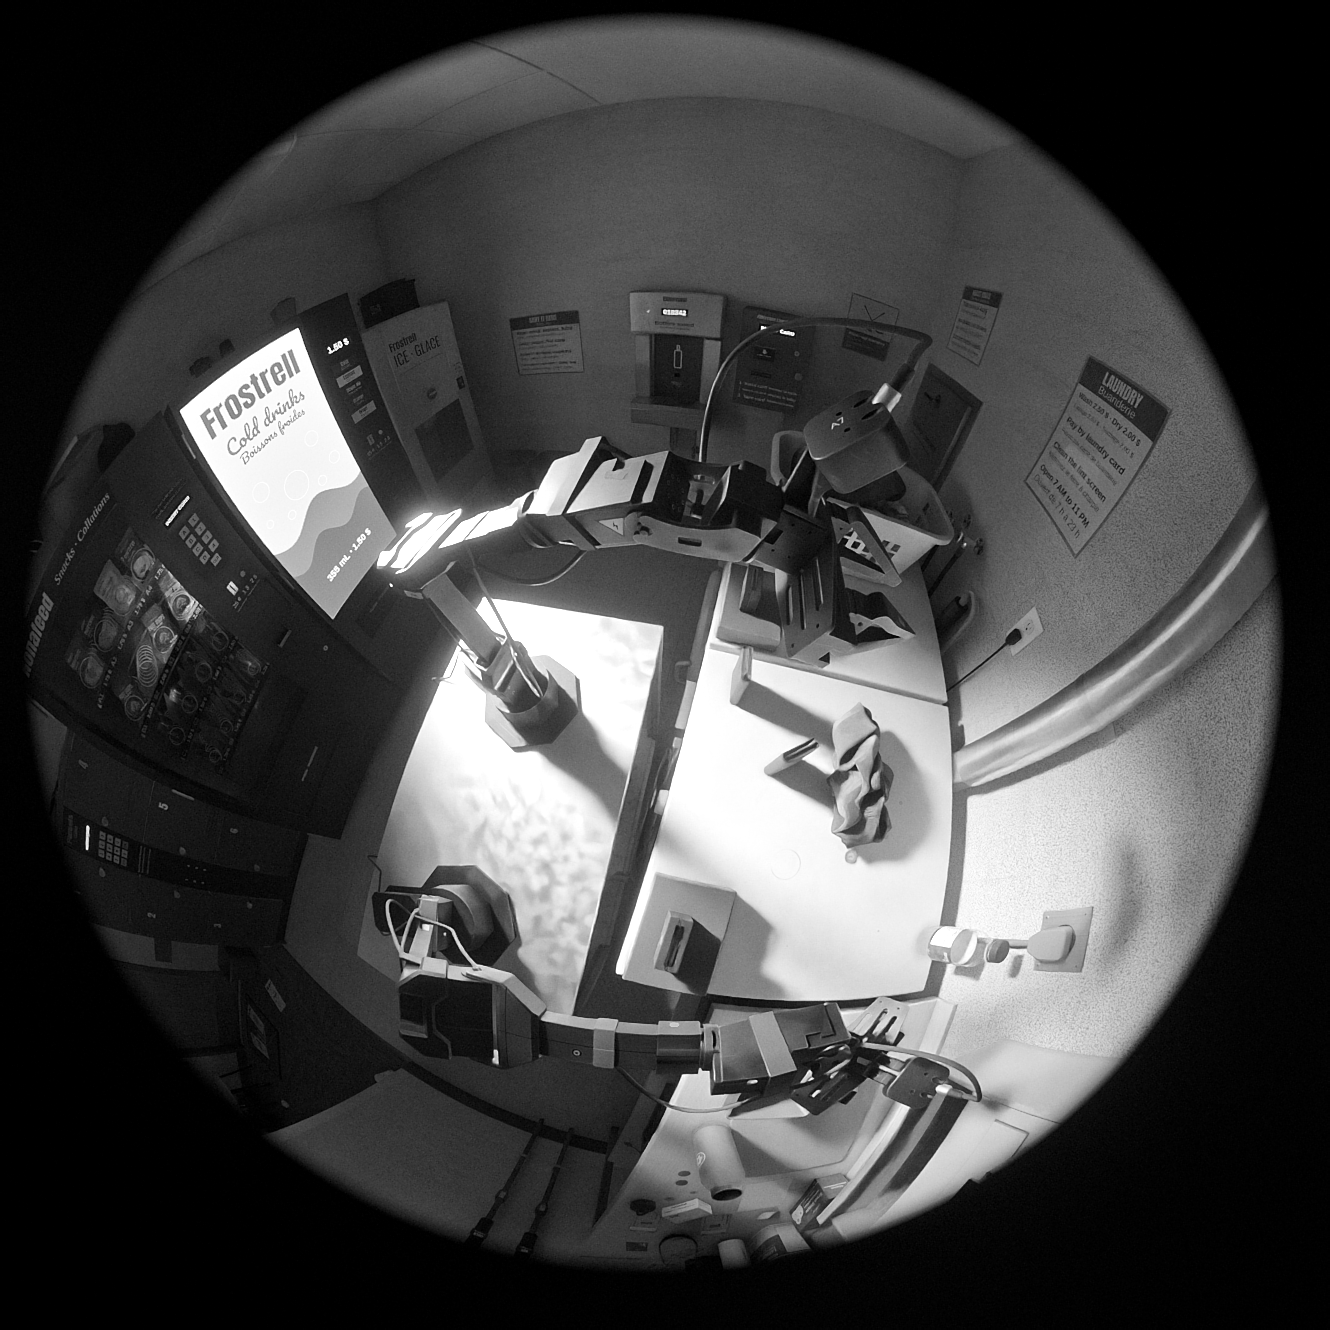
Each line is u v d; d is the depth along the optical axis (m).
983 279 0.394
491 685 0.559
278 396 0.535
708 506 0.214
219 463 0.426
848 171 0.360
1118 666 0.212
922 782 0.605
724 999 0.508
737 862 0.552
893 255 0.636
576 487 0.216
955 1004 0.285
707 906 0.473
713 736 0.681
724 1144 0.170
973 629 0.737
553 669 0.752
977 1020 0.209
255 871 0.750
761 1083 0.113
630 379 1.570
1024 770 0.445
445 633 1.909
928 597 0.882
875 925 0.458
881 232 0.566
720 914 0.464
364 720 1.361
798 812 0.595
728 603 0.790
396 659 1.539
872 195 0.423
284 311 0.394
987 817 0.508
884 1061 0.117
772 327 0.140
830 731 0.679
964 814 0.590
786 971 0.431
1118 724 0.227
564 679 0.740
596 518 0.209
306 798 1.001
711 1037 0.159
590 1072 0.746
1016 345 0.398
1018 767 0.427
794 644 0.200
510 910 0.493
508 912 0.489
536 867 0.546
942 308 0.704
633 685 0.744
